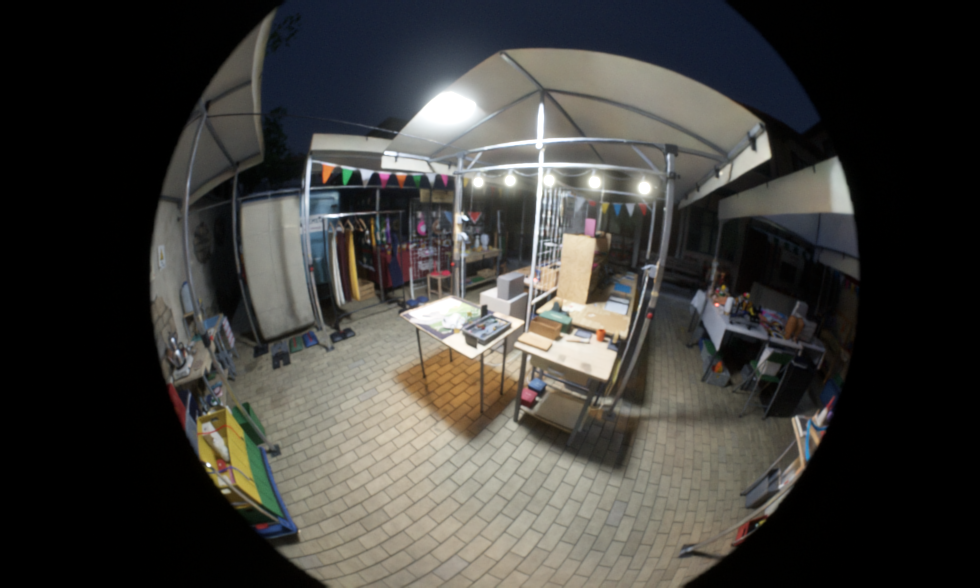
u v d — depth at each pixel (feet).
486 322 5.253
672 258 15.134
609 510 2.326
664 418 4.498
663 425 4.264
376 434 3.905
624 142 3.549
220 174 2.145
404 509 2.264
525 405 4.855
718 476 1.897
